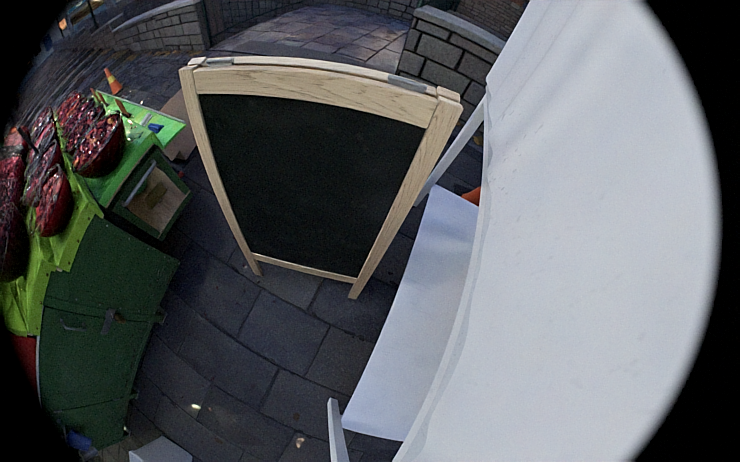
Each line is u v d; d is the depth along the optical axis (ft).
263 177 1.512
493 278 0.722
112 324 1.451
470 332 0.723
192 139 3.808
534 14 0.766
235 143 1.282
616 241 0.254
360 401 2.090
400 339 2.461
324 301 3.238
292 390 2.610
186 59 5.658
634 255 0.195
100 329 1.228
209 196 3.607
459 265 2.952
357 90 0.930
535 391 0.309
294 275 3.322
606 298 0.245
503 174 0.938
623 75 0.204
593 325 0.255
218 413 2.187
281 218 1.891
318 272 2.662
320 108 1.046
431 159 1.179
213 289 3.011
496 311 0.625
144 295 2.069
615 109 0.273
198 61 0.866
